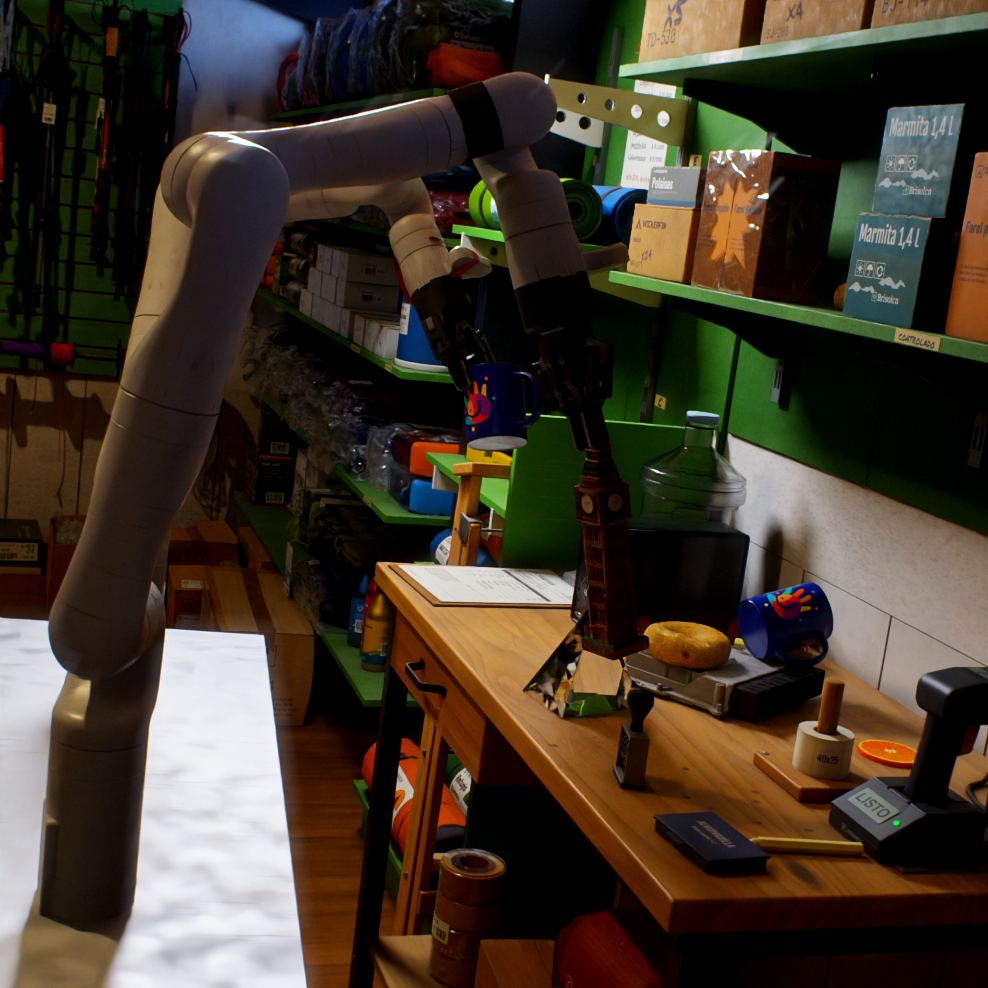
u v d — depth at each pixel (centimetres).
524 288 147.5
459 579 237.7
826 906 138.6
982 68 173.4
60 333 545.2
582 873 270.3
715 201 209.8
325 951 291.1
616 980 172.7
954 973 190.9
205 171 128.0
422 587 230.3
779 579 239.7
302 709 410.7
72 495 560.8
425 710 222.1
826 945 142.7
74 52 526.5
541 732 173.0
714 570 219.8
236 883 154.6
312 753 392.9
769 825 153.8
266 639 403.6
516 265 147.6
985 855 151.2
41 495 557.4
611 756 168.1
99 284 545.6
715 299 205.1
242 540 547.4
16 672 209.2
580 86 270.5
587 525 152.7
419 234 203.2
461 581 236.6
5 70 497.6
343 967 285.9
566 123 314.5
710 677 188.8
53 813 142.0
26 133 527.4
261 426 541.3
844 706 198.1
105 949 138.3
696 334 271.4
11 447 550.5
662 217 227.7
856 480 218.3
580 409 148.7
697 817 149.5
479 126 142.8
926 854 149.0
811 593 198.9
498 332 334.1
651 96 274.9
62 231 537.9
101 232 514.1
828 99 228.8
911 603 204.9
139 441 132.9
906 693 204.7
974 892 143.8
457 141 142.4
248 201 129.0
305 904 309.2
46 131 513.5
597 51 327.2
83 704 141.7
